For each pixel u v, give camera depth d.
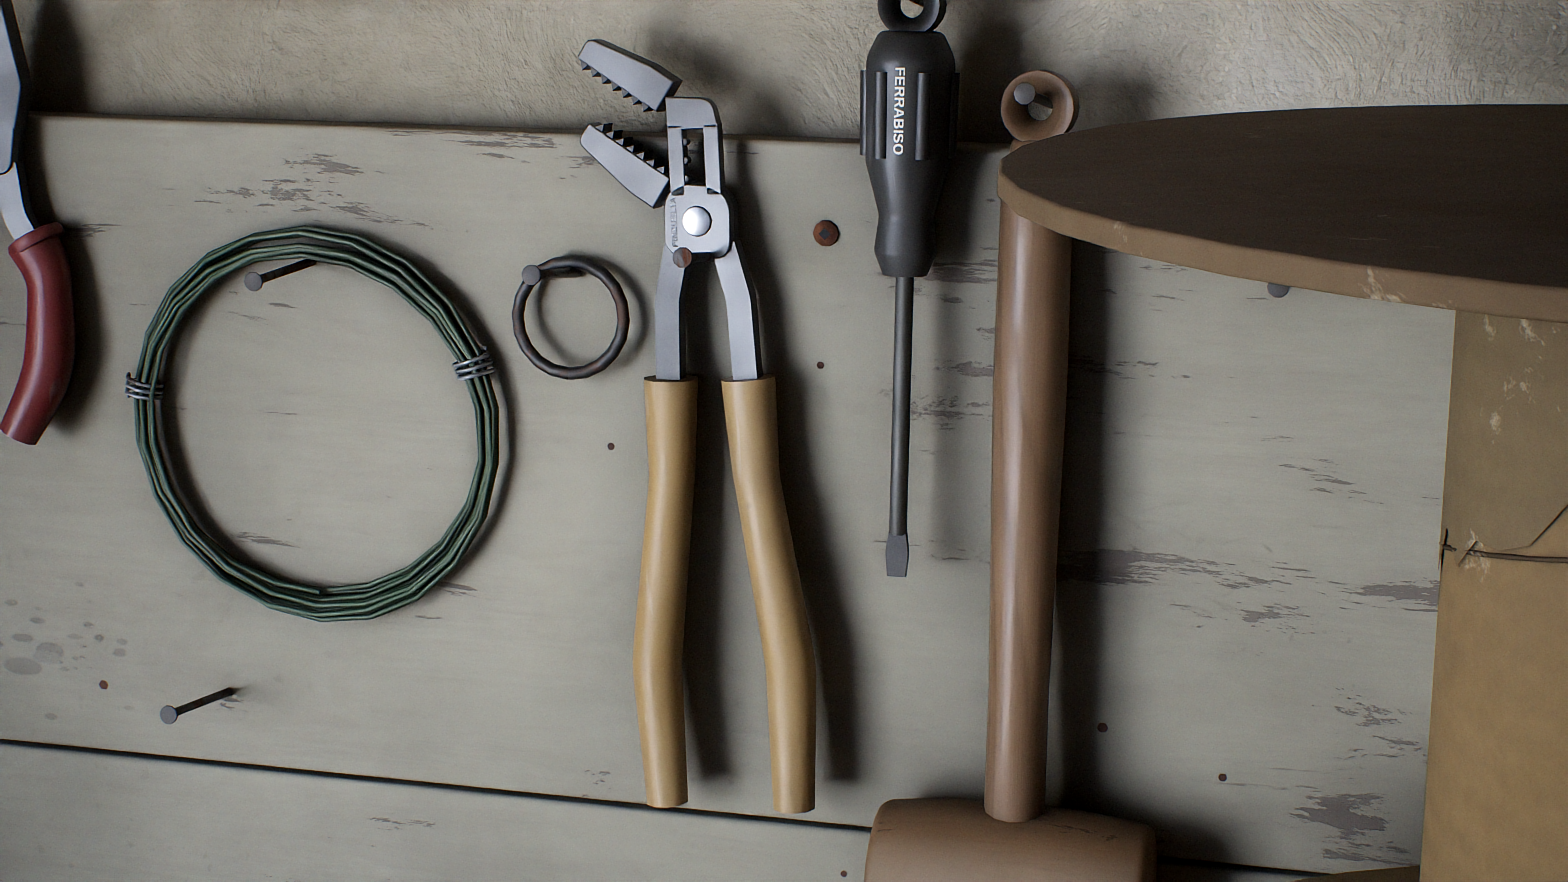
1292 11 0.775
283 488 0.878
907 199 0.774
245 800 0.911
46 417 0.876
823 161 0.804
